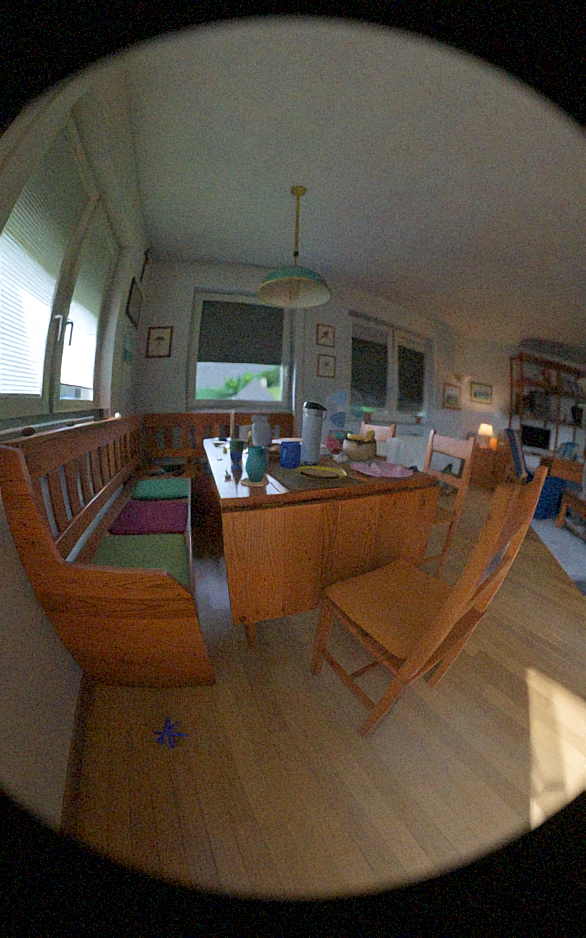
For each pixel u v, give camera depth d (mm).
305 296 1366
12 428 518
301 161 759
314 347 2618
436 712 481
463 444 1243
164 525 1012
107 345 1292
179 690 611
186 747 374
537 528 1751
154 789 184
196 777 270
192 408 2441
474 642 772
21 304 395
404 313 2959
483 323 2711
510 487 250
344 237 1608
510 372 3138
